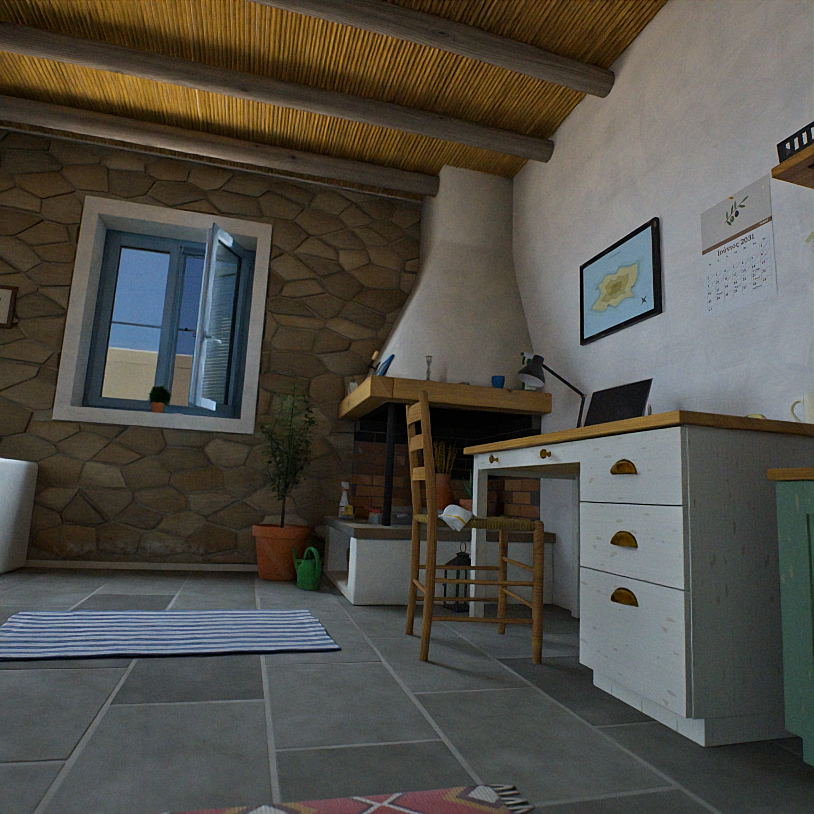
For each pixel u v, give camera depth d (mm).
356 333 3869
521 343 3308
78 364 3408
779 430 1357
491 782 1028
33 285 3365
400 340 3116
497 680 1615
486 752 1150
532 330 3337
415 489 2175
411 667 1701
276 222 3821
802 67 1715
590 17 2473
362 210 4017
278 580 3165
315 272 3864
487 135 3167
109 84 3026
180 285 3873
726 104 2009
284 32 2635
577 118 3029
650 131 2419
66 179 3517
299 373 3726
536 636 1801
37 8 2537
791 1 1767
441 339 3154
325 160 3534
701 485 1297
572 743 1210
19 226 3384
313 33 2640
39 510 3208
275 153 3456
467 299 3384
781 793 1016
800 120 1711
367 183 3668
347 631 2103
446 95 3011
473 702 1431
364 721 1280
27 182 3427
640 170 2467
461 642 2021
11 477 2850
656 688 1300
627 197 2543
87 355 3574
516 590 2806
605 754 1161
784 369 1703
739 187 1926
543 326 3210
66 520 3243
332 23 2572
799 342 1661
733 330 1905
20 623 1910
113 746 1087
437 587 2700
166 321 3734
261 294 3723
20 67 2916
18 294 3331
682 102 2236
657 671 1303
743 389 1845
